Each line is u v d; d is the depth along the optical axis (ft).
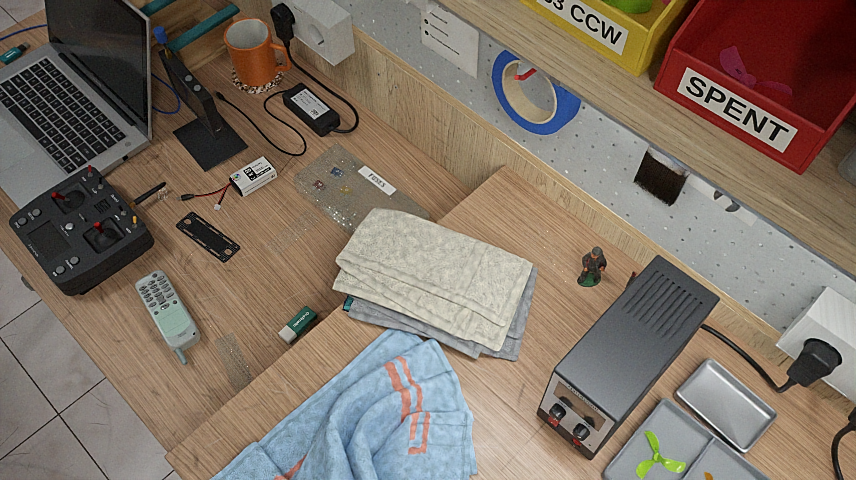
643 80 1.574
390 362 2.882
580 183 3.177
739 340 3.026
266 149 4.069
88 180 3.754
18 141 4.041
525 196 3.415
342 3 3.700
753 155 1.465
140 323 3.505
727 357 2.986
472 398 2.896
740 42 1.617
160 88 4.314
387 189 3.751
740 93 1.409
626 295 2.586
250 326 3.495
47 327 6.153
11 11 8.222
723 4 1.555
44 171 3.931
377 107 4.137
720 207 2.643
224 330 3.484
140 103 3.953
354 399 2.751
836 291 2.489
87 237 3.591
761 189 1.424
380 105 4.094
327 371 2.957
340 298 3.574
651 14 1.665
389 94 3.935
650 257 3.137
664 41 1.553
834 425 2.836
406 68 3.635
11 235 3.771
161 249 3.725
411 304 2.971
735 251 2.731
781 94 1.535
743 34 1.630
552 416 2.600
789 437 2.811
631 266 3.214
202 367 3.385
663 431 2.815
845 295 2.471
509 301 2.999
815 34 1.630
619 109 1.573
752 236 2.617
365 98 4.176
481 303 2.955
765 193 1.422
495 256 3.058
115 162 3.973
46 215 3.639
